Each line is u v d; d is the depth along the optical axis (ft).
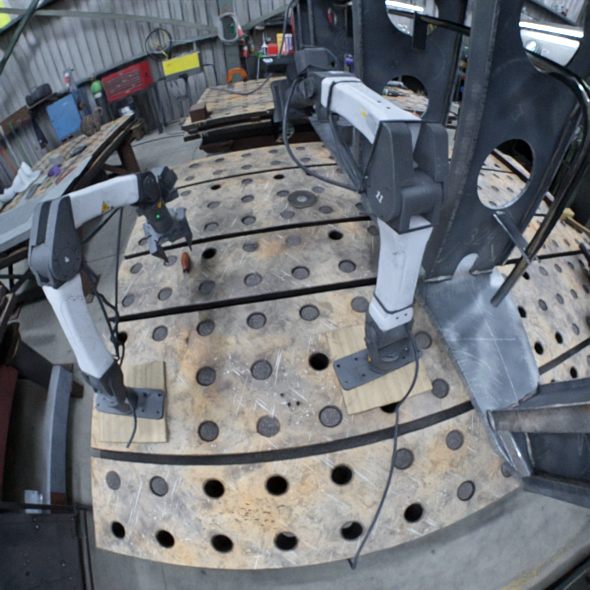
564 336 1.861
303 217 2.919
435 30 1.604
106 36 7.805
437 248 1.869
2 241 3.578
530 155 7.815
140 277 2.565
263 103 5.802
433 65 1.967
